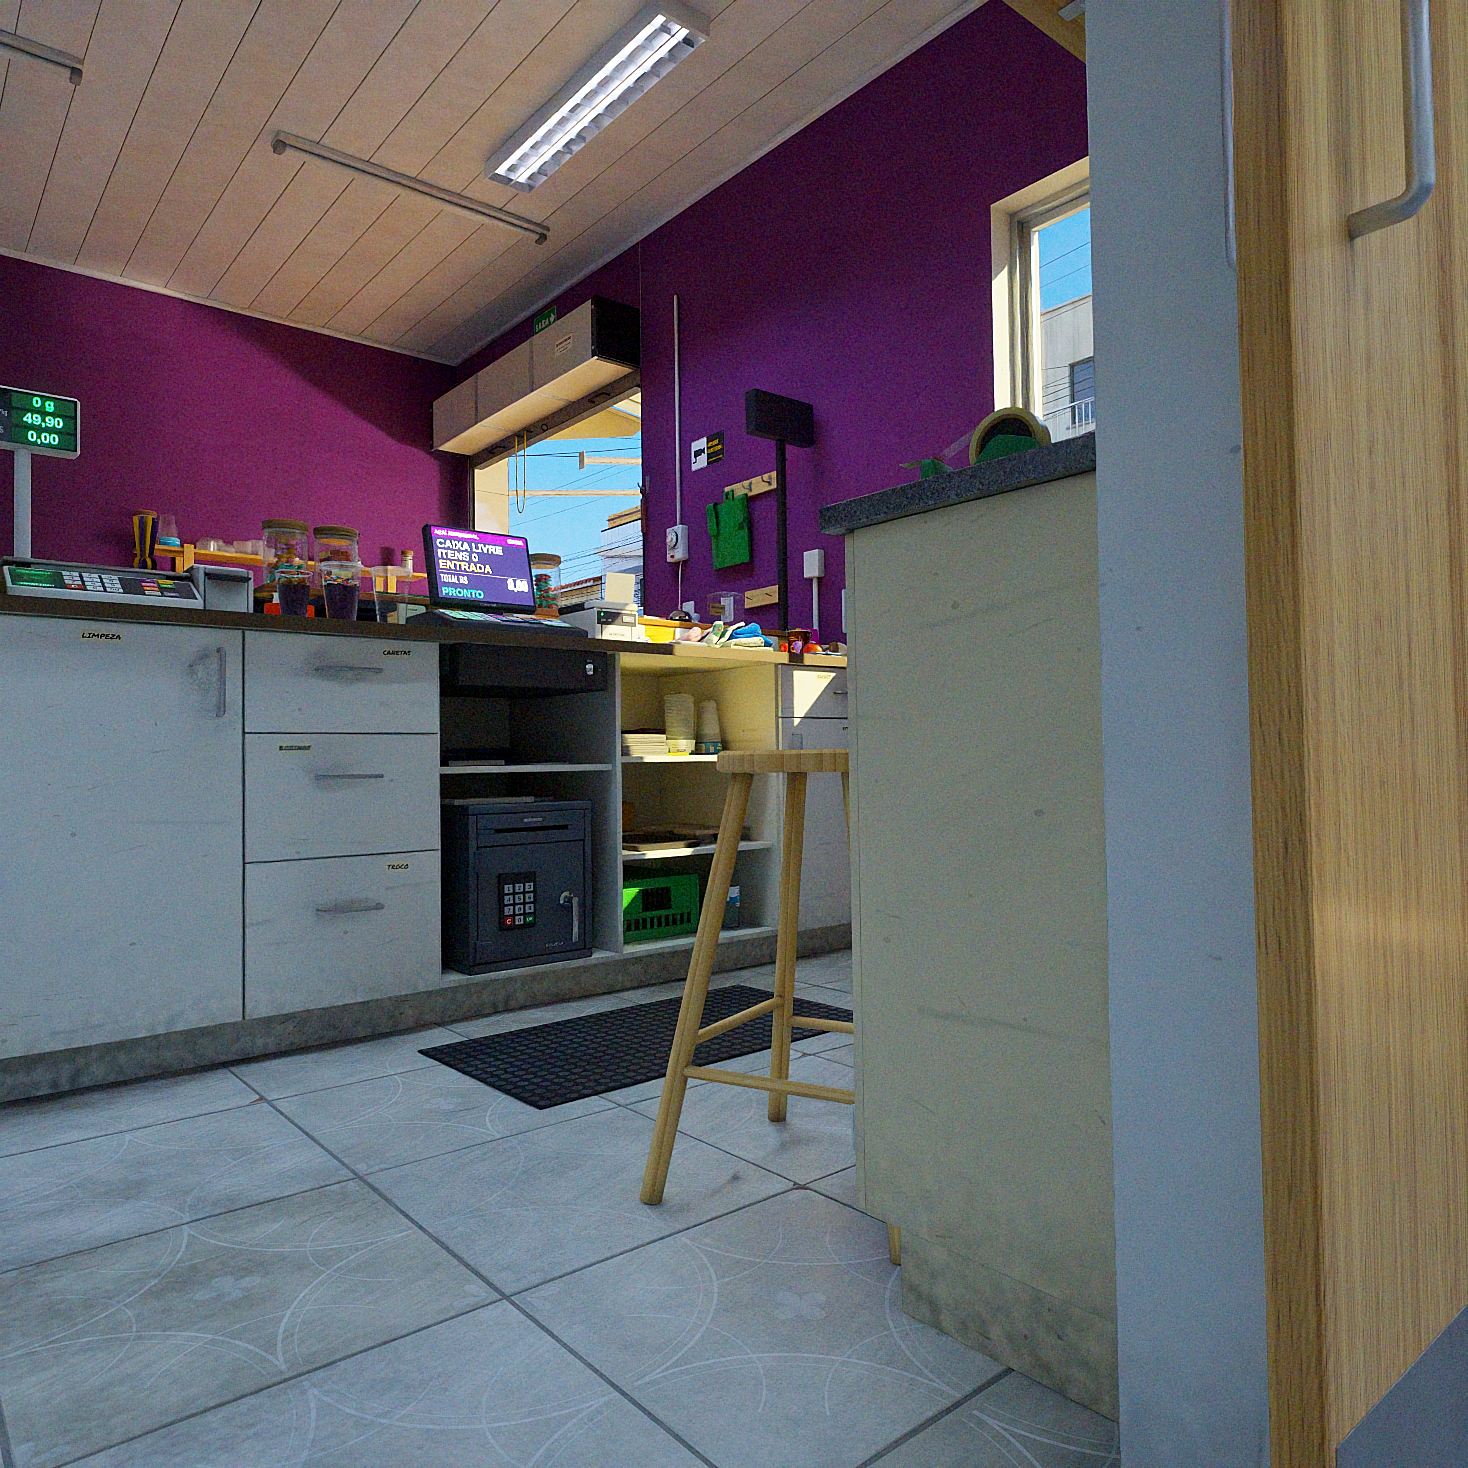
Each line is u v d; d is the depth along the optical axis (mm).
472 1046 2213
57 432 2310
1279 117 627
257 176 4399
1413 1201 701
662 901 3161
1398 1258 680
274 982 2146
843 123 3905
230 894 2098
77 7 3407
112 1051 2015
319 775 2195
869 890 1176
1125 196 839
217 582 2246
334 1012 2287
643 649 2741
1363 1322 640
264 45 3599
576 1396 996
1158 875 814
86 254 5042
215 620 2075
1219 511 779
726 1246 1298
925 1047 1113
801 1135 1678
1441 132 810
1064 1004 984
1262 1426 750
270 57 3661
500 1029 2373
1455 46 840
